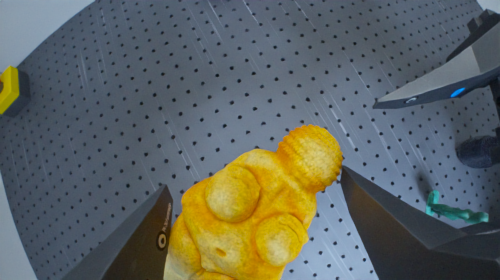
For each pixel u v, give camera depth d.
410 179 0.358
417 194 0.357
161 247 0.078
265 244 0.083
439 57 0.400
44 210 0.251
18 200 0.238
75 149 0.276
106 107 0.294
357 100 0.359
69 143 0.275
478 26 0.109
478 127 0.397
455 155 0.379
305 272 0.316
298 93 0.345
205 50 0.334
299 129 0.101
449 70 0.097
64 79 0.282
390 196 0.082
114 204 0.281
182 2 0.333
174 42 0.323
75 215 0.264
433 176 0.366
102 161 0.284
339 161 0.100
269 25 0.351
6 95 0.207
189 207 0.082
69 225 0.260
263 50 0.345
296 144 0.097
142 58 0.312
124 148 0.293
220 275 0.084
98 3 0.305
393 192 0.351
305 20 0.363
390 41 0.384
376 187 0.088
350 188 0.098
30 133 0.258
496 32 0.085
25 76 0.253
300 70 0.350
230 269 0.079
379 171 0.351
